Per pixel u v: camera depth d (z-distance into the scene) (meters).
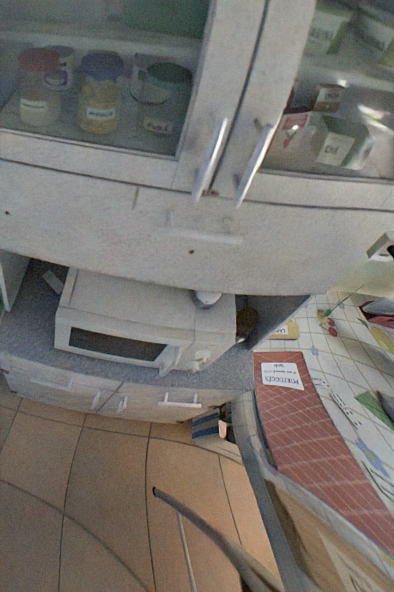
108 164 0.477
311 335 0.757
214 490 0.864
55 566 0.775
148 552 0.788
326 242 0.420
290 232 0.434
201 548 0.796
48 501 0.862
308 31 0.303
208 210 0.462
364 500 0.522
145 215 0.506
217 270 0.525
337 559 0.476
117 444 1.011
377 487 0.544
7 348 0.811
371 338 0.721
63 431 1.095
